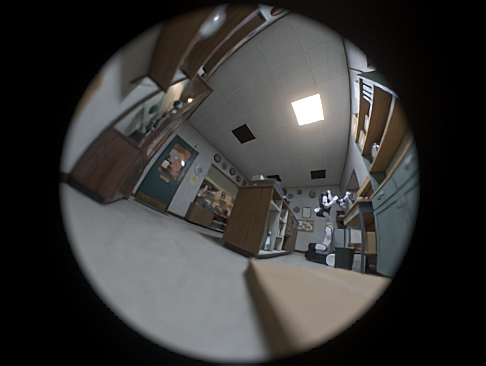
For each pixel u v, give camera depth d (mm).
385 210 462
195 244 841
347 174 2191
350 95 1012
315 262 1296
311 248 1575
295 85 1343
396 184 341
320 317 98
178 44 262
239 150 3514
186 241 812
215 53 632
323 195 1733
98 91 187
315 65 917
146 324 68
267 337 106
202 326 118
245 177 5060
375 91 363
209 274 398
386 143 466
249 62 1211
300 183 4045
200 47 435
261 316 177
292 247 2133
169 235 744
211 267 488
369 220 877
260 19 310
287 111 1862
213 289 288
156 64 351
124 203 844
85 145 294
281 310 136
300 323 92
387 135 416
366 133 719
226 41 518
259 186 1363
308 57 857
